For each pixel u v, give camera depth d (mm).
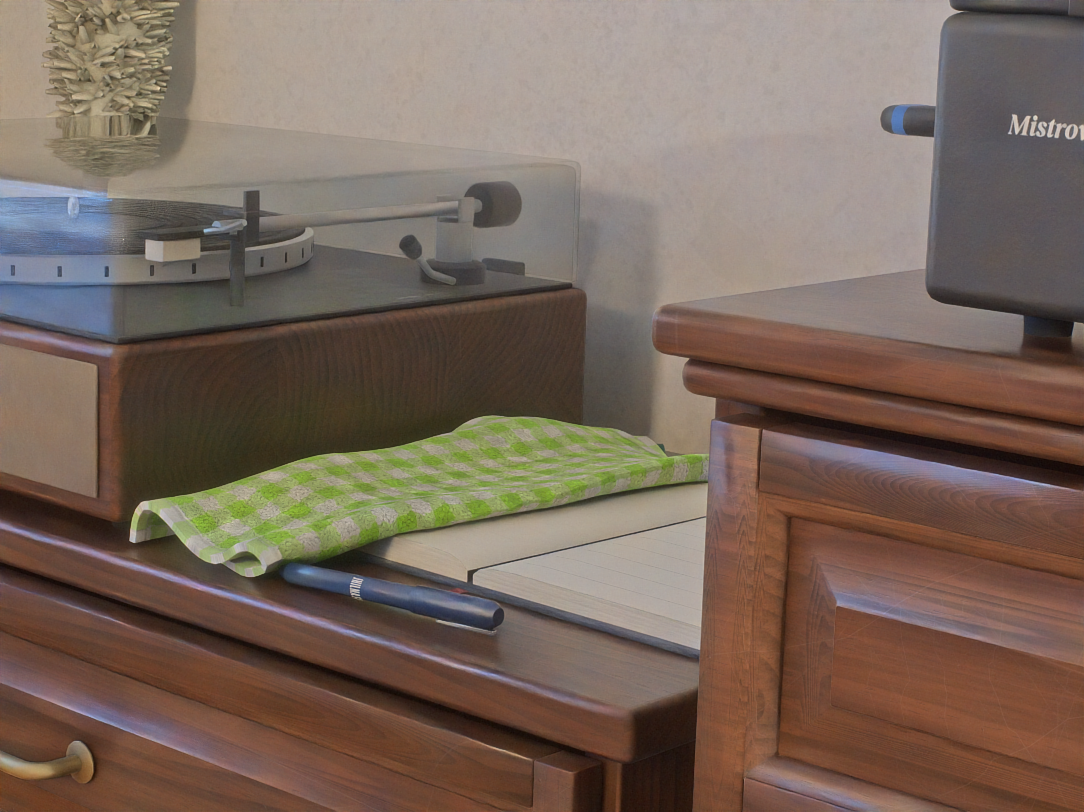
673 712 957
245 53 1713
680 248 1463
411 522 1143
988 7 733
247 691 1077
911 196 1345
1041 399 707
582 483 1213
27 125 1900
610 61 1483
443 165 1592
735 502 800
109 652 1144
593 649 1019
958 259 743
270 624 1076
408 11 1597
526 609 1079
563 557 1122
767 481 790
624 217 1490
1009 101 724
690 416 1474
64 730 1181
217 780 1103
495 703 985
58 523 1210
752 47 1407
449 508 1158
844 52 1364
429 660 1009
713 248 1445
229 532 1149
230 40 1722
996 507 731
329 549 1118
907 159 1344
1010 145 725
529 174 1540
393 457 1245
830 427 846
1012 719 739
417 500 1155
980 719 747
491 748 974
